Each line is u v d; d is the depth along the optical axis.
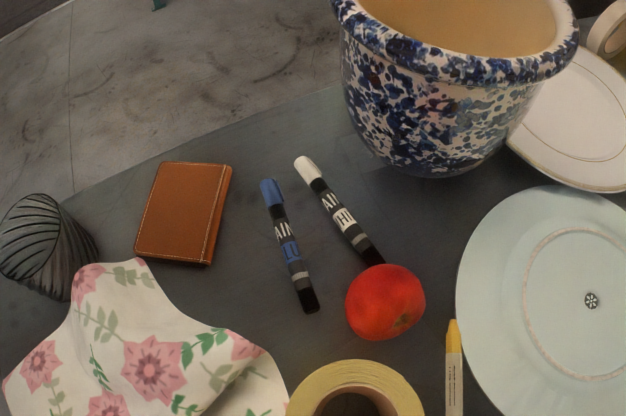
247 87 1.660
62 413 0.269
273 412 0.295
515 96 0.264
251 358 0.291
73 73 1.715
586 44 0.513
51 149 1.488
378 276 0.303
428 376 0.322
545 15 0.291
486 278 0.357
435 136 0.300
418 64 0.232
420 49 0.229
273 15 1.909
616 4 0.442
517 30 0.338
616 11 0.442
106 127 1.547
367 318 0.292
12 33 1.937
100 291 0.292
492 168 0.423
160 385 0.260
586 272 0.353
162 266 0.357
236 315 0.340
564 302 0.339
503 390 0.311
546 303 0.338
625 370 0.307
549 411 0.300
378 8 0.357
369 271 0.312
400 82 0.266
